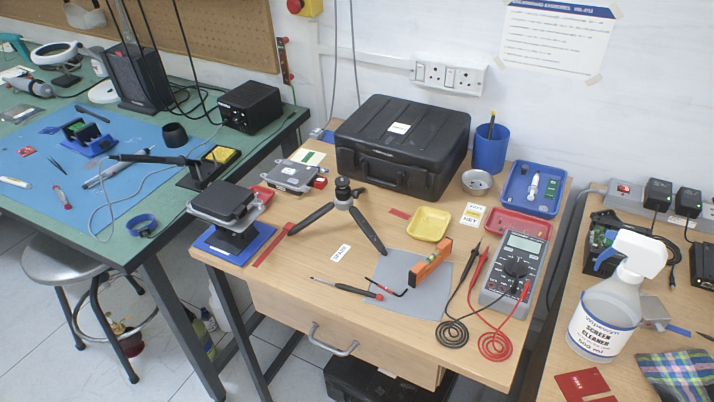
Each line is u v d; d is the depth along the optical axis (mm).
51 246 1338
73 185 1115
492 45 997
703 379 688
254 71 1390
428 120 1069
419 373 853
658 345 746
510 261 828
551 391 696
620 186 986
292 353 1603
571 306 810
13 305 1807
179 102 1404
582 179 1093
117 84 1359
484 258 887
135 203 1053
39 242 1349
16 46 1662
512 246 863
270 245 951
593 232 869
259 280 883
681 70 854
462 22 997
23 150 1240
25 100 1471
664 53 850
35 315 1766
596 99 962
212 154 1089
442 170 977
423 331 785
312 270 897
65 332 1702
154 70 1314
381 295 829
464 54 1041
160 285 1063
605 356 709
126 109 1393
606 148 1017
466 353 750
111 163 1179
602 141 1012
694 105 880
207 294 1812
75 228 998
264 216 1020
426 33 1053
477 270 866
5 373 1586
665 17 815
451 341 762
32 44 1841
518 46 971
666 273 857
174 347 1638
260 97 1224
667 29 825
